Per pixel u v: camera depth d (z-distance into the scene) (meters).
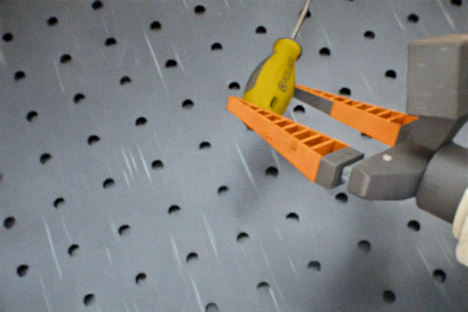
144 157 0.606
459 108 0.363
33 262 0.577
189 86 0.629
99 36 0.653
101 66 0.642
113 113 0.623
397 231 0.571
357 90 0.619
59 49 0.651
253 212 0.583
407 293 0.552
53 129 0.621
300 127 0.428
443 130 0.388
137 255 0.575
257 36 0.645
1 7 0.671
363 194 0.378
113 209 0.590
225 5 0.659
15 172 0.607
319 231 0.574
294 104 0.618
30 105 0.631
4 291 0.569
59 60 0.646
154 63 0.640
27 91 0.636
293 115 0.614
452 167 0.384
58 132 0.619
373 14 0.647
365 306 0.550
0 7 0.671
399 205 0.579
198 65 0.637
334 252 0.567
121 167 0.604
